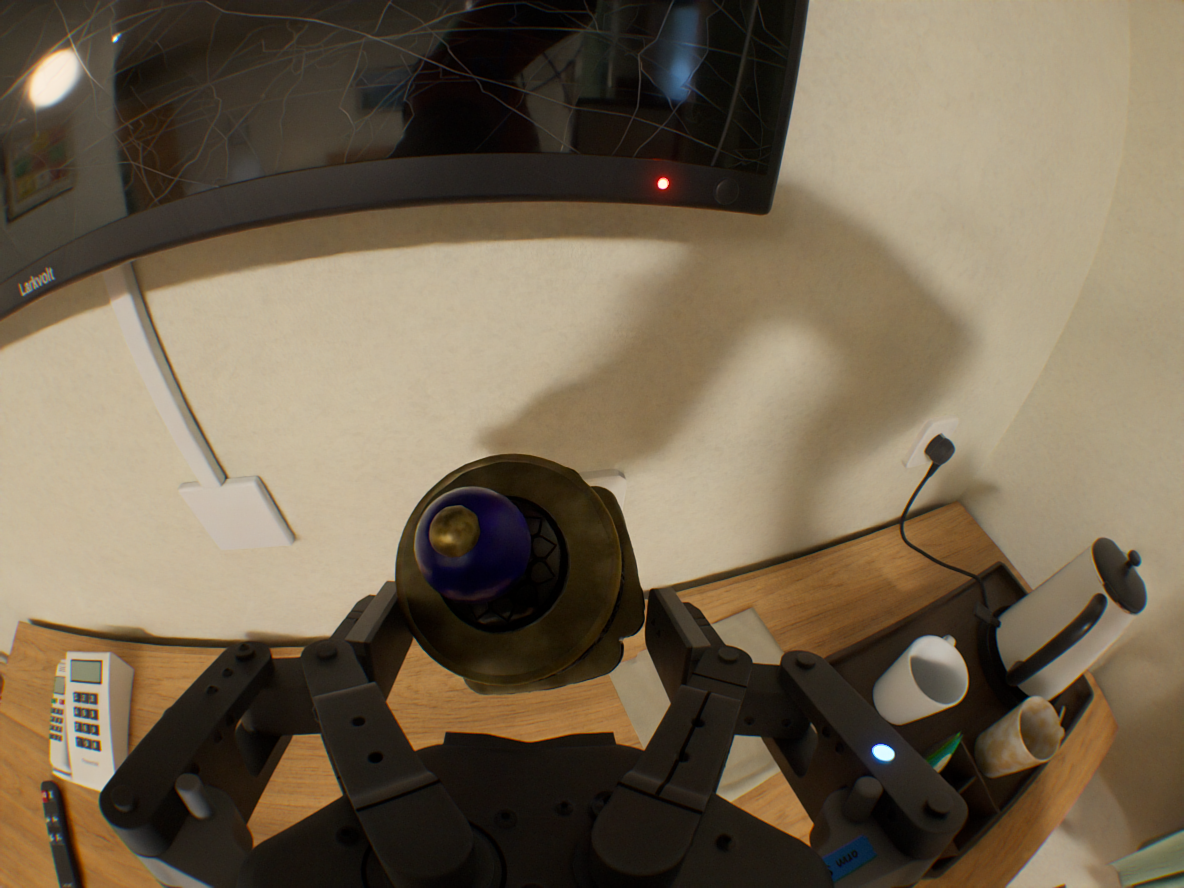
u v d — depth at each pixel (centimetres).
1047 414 53.0
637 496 40.8
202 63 8.1
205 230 12.0
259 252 19.0
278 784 27.9
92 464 21.4
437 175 14.0
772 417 39.1
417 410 28.6
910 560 57.1
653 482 40.1
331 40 9.7
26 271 8.0
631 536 44.8
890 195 27.1
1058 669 30.9
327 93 10.8
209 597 34.3
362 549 35.6
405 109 12.1
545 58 12.3
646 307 28.5
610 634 12.6
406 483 32.3
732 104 14.7
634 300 27.9
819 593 52.6
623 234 24.8
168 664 33.3
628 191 16.3
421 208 20.7
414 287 23.4
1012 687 36.2
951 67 20.5
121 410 20.5
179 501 26.6
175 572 30.9
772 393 37.0
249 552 32.1
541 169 14.9
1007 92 22.0
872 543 59.7
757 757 35.7
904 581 54.0
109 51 5.2
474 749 6.1
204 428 23.9
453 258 23.0
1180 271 23.7
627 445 36.1
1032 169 27.7
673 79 13.7
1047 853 29.6
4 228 5.8
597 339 29.0
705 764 5.5
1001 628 41.6
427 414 29.0
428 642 10.4
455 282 23.9
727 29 12.6
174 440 22.4
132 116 7.8
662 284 27.7
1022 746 25.4
